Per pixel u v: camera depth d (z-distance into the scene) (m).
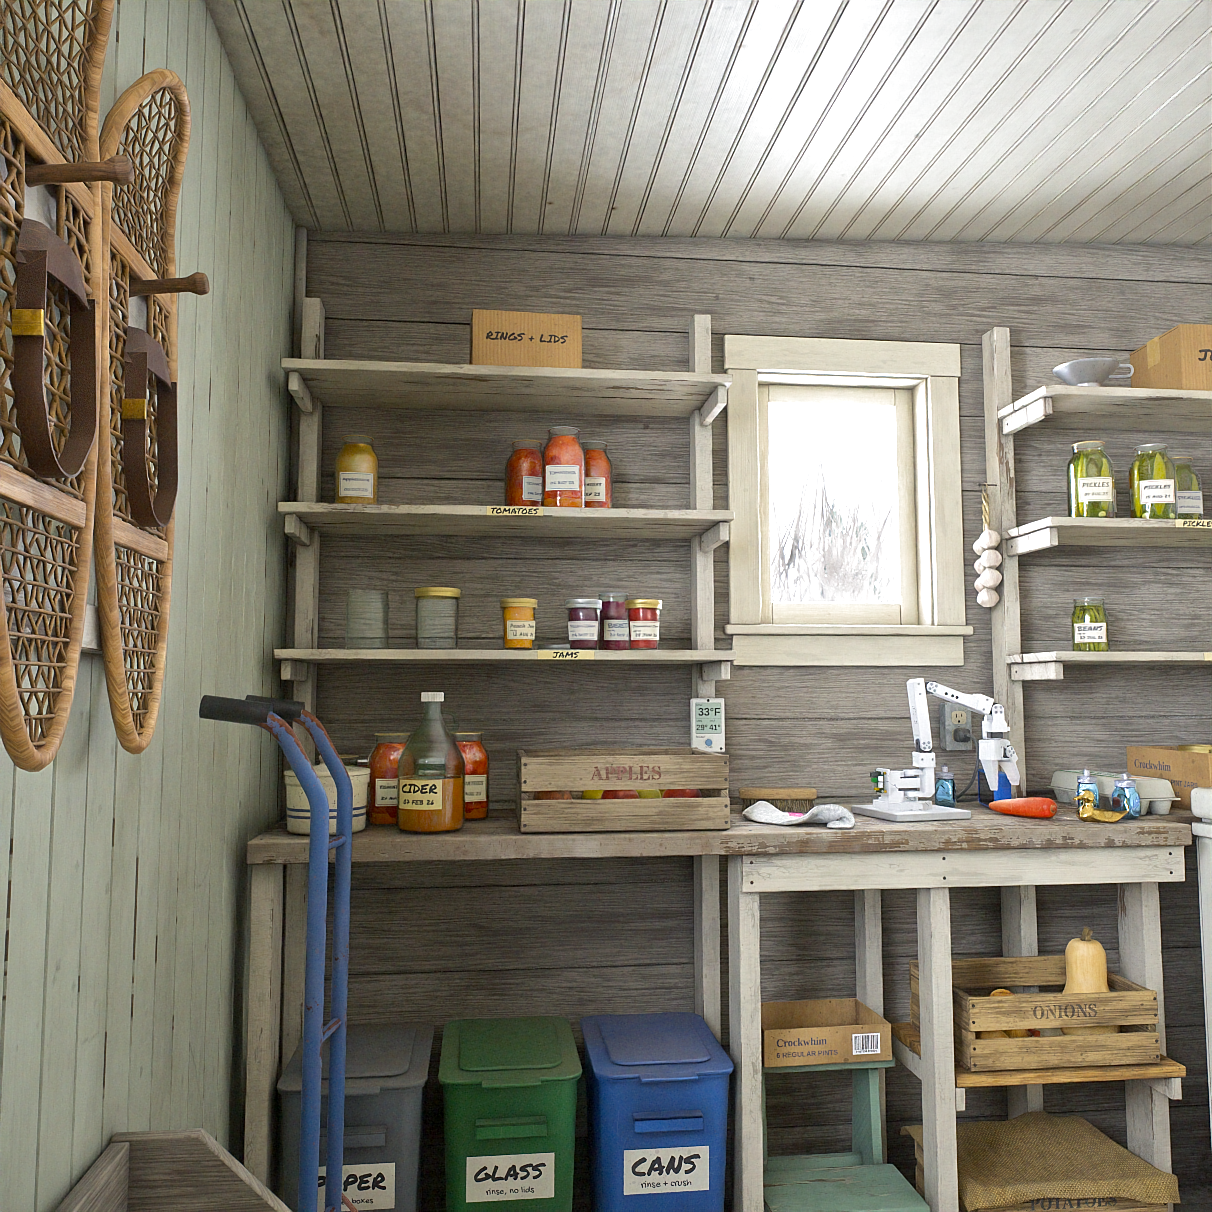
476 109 1.877
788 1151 2.293
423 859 1.778
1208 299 2.594
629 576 2.360
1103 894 2.430
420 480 2.323
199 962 1.581
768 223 2.391
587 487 2.201
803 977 2.329
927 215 2.380
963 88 1.871
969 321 2.512
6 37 0.854
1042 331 2.532
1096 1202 1.926
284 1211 1.214
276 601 2.145
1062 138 2.060
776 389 2.512
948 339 2.501
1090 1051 1.946
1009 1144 2.146
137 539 1.141
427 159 2.049
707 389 2.162
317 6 1.586
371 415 2.322
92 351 0.967
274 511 2.115
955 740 2.364
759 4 1.619
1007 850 1.928
